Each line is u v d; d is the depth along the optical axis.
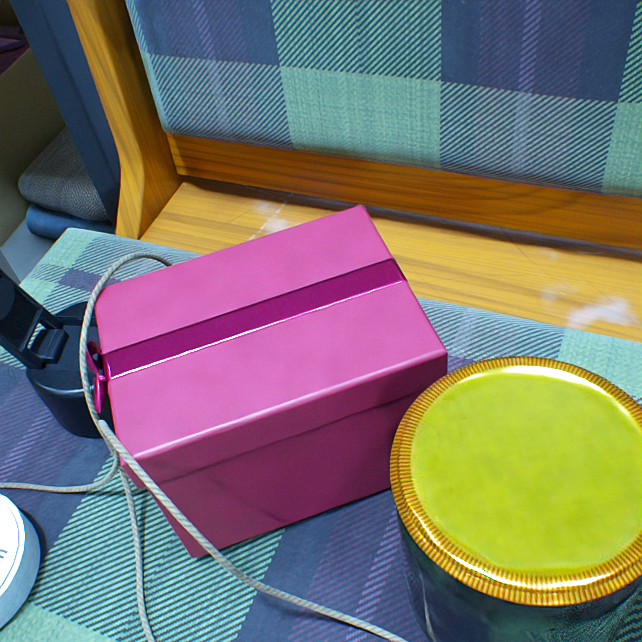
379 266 0.321
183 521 0.268
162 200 0.617
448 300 0.514
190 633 0.334
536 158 0.453
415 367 0.289
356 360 0.291
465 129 0.460
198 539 0.271
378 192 0.557
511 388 0.259
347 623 0.322
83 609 0.346
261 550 0.353
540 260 0.526
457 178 0.521
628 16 0.376
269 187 0.597
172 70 0.515
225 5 0.464
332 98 0.483
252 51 0.481
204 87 0.514
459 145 0.470
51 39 0.582
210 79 0.508
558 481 0.235
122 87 0.541
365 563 0.338
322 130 0.503
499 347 0.401
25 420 0.418
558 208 0.506
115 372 0.303
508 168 0.466
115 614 0.343
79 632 0.339
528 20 0.398
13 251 0.986
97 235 0.508
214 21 0.475
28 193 0.928
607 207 0.491
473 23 0.413
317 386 0.286
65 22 0.588
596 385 0.254
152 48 0.508
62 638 0.338
